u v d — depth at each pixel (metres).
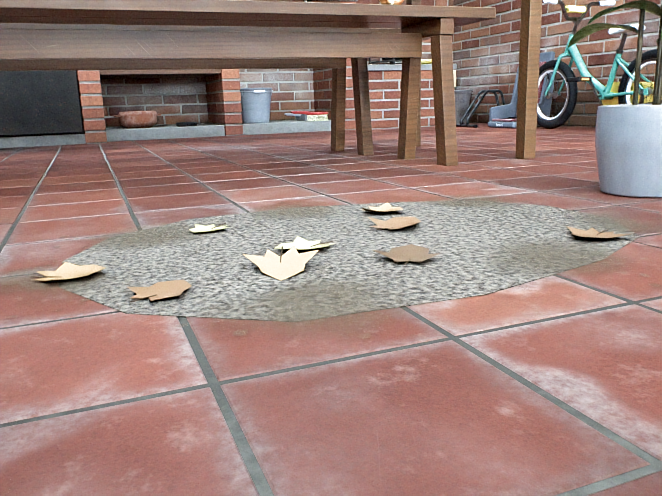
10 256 0.837
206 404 0.403
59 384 0.440
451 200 1.172
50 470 0.335
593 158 1.881
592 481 0.312
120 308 0.600
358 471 0.325
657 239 0.818
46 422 0.387
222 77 3.917
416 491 0.307
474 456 0.335
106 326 0.555
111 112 4.250
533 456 0.334
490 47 4.593
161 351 0.494
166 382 0.438
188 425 0.378
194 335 0.530
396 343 0.495
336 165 1.913
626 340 0.487
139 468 0.334
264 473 0.327
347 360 0.465
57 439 0.366
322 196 1.287
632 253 0.750
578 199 1.151
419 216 1.027
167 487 0.317
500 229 0.906
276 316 0.561
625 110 1.116
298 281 0.673
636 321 0.526
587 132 3.189
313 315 0.560
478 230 0.904
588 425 0.363
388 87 4.276
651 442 0.344
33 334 0.540
